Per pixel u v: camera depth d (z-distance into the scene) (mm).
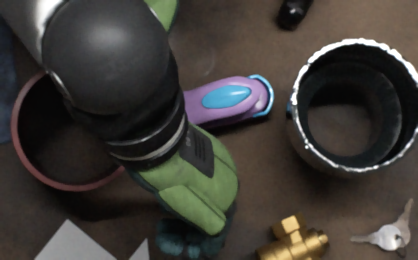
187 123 560
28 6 502
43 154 816
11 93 821
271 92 797
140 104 524
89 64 467
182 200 577
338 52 722
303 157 728
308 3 813
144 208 809
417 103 697
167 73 526
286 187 812
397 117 747
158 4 570
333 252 804
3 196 810
